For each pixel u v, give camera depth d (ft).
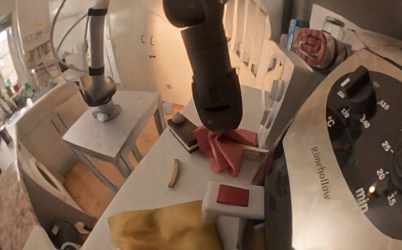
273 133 0.923
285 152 0.362
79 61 10.585
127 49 5.829
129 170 1.345
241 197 0.375
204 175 1.026
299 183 0.264
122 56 6.222
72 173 3.671
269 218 0.293
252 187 0.411
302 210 0.214
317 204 0.191
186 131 1.151
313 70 0.567
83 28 8.886
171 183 0.925
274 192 0.326
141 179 0.972
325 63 0.475
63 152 3.319
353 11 0.394
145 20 4.552
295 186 0.269
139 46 5.516
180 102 6.856
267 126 0.959
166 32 4.709
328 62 0.459
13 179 0.555
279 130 0.887
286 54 0.818
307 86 0.626
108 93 1.357
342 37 1.026
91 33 0.738
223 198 0.368
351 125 0.193
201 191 0.926
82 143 1.143
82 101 3.825
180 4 0.420
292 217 0.224
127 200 0.829
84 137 1.209
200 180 0.993
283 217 0.249
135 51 5.769
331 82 0.296
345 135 0.201
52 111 2.726
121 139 1.221
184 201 0.866
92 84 1.147
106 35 6.608
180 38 4.721
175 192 0.914
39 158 2.334
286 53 0.857
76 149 1.245
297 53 0.811
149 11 4.236
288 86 0.680
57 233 1.081
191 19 0.484
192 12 0.443
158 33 4.830
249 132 1.294
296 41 0.843
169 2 0.426
